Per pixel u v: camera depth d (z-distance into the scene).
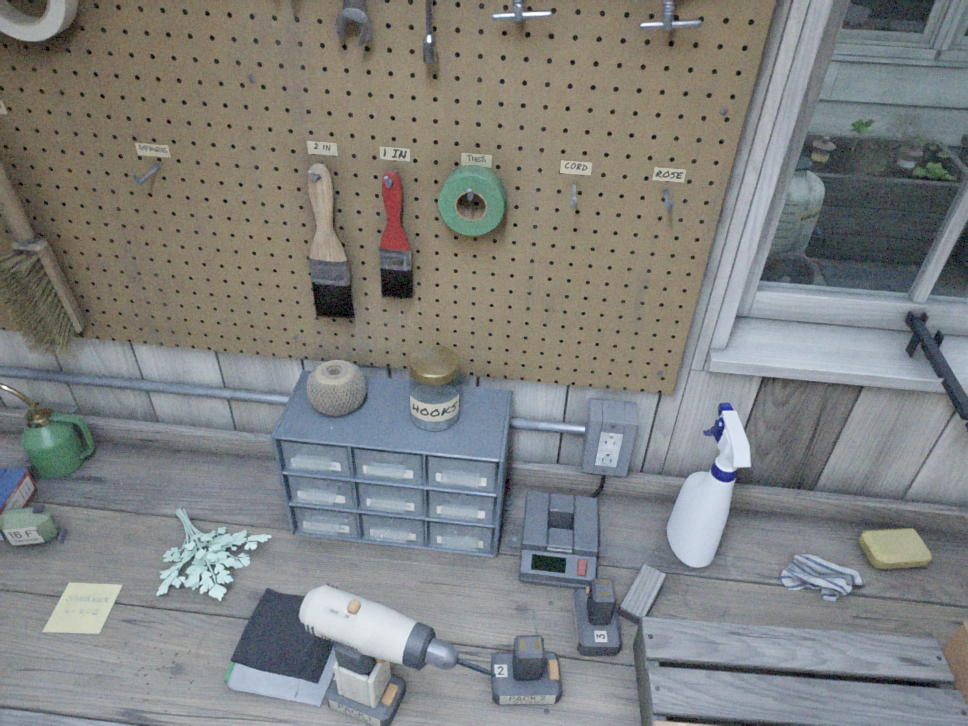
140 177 0.947
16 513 1.061
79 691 0.931
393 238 0.925
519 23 0.778
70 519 1.138
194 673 0.953
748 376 1.068
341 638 0.800
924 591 1.084
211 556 1.046
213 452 1.252
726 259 0.952
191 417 1.259
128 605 1.028
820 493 1.167
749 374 1.034
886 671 0.910
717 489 0.998
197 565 1.068
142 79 0.864
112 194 0.968
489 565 1.095
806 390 1.072
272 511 1.162
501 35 0.787
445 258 0.971
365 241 0.968
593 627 0.984
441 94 0.834
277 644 0.974
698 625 0.950
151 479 1.206
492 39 0.791
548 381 1.085
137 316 1.096
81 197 0.976
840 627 1.034
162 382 1.202
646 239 0.920
